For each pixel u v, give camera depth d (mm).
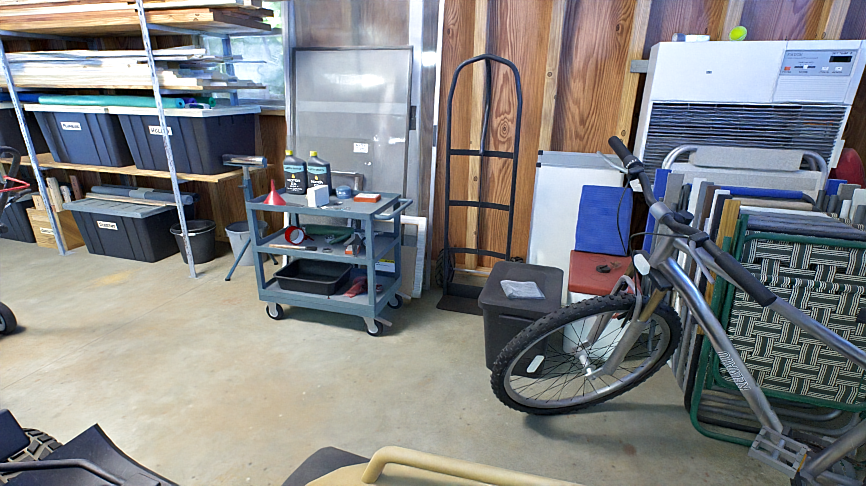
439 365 1974
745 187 1893
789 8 2033
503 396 1510
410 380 1871
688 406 1650
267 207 2053
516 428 1615
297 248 2179
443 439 1561
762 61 1839
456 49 2545
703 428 1580
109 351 2044
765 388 1514
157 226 3017
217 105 2947
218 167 2666
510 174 2694
